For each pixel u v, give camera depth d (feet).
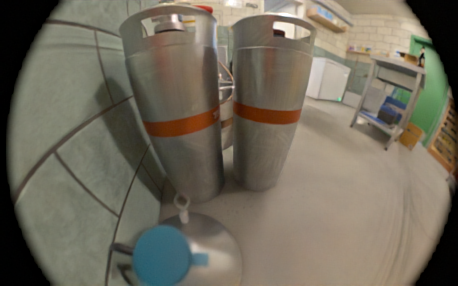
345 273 0.619
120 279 0.369
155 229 0.354
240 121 1.139
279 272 0.800
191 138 0.888
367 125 3.916
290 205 1.399
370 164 1.882
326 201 1.376
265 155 1.198
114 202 0.622
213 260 0.406
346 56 6.782
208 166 1.153
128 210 0.752
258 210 1.375
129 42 0.435
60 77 0.228
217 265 0.398
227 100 1.709
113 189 0.647
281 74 0.736
